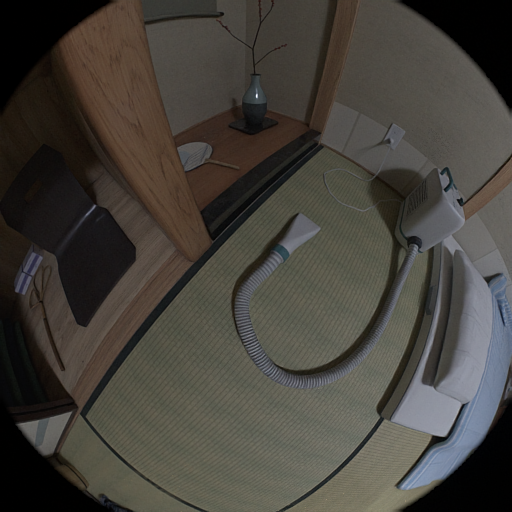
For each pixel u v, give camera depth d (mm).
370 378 385
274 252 494
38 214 315
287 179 673
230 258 529
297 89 603
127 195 622
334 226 591
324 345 435
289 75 550
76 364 331
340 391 376
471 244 465
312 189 658
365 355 385
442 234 377
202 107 659
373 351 421
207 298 479
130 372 369
